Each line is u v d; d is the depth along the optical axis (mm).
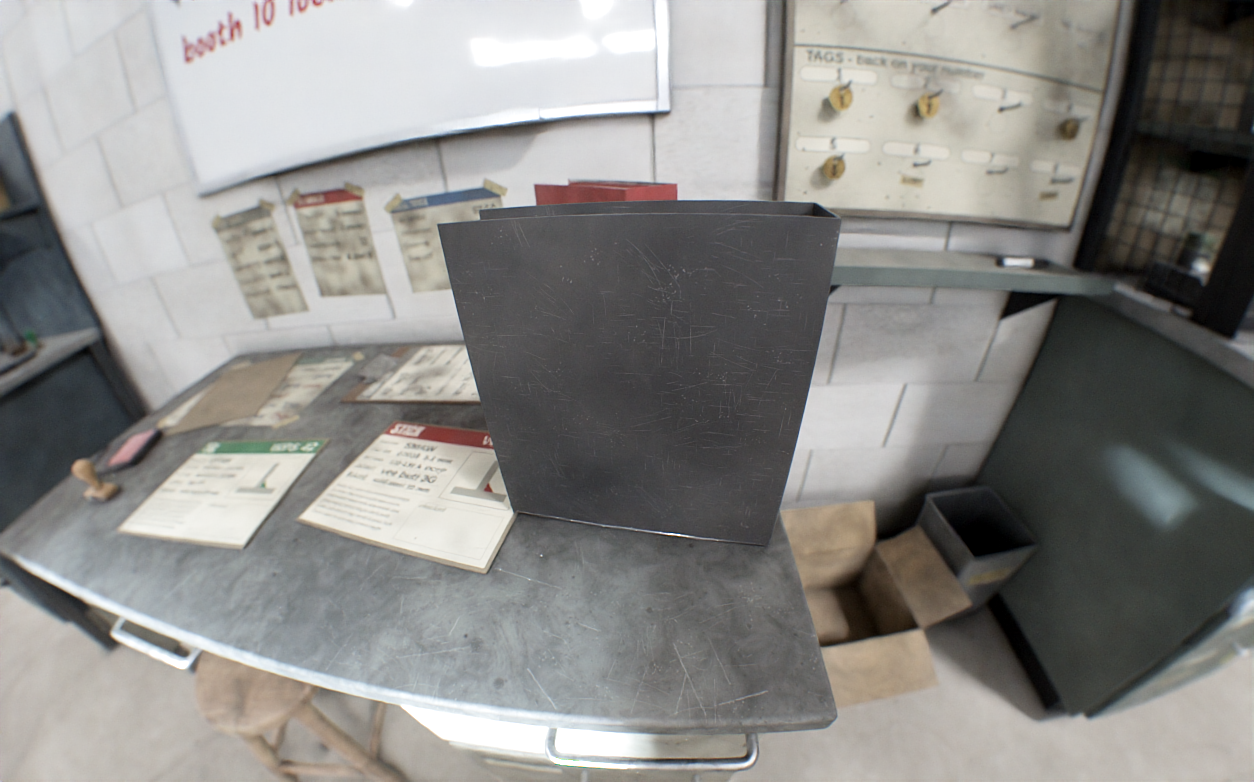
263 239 803
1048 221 647
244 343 962
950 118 584
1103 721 627
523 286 304
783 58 578
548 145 696
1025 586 821
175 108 626
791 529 1006
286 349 965
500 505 469
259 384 780
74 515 439
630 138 683
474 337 339
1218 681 572
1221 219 574
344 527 443
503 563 403
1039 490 810
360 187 741
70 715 664
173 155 694
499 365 349
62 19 486
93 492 465
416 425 618
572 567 396
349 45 592
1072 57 486
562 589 375
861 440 1005
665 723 271
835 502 1129
